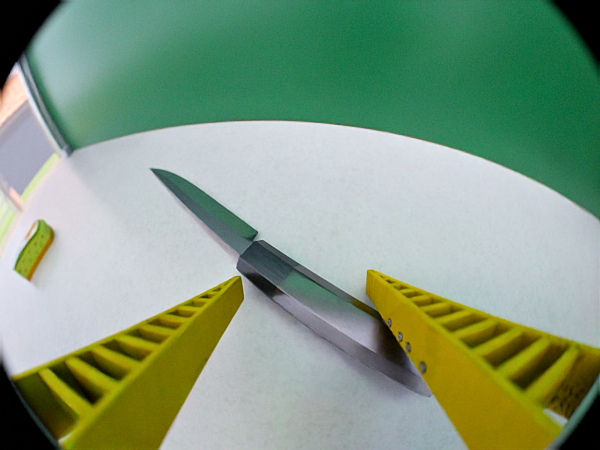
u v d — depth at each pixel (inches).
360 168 7.61
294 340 4.31
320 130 9.37
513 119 5.91
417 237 5.77
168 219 6.51
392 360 3.15
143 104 9.85
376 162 7.83
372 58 6.54
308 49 6.78
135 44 6.03
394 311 3.07
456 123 7.61
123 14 4.03
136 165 9.05
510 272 4.75
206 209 6.23
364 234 5.91
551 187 7.21
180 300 4.83
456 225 5.96
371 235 5.88
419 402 3.17
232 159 8.28
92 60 5.98
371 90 7.79
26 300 3.61
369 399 3.40
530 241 5.33
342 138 8.90
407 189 6.94
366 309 3.92
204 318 2.67
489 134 7.22
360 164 7.76
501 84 5.00
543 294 4.00
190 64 7.66
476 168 7.86
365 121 9.18
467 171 7.68
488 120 6.69
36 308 3.61
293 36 6.34
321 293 4.11
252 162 8.05
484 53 4.35
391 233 5.89
